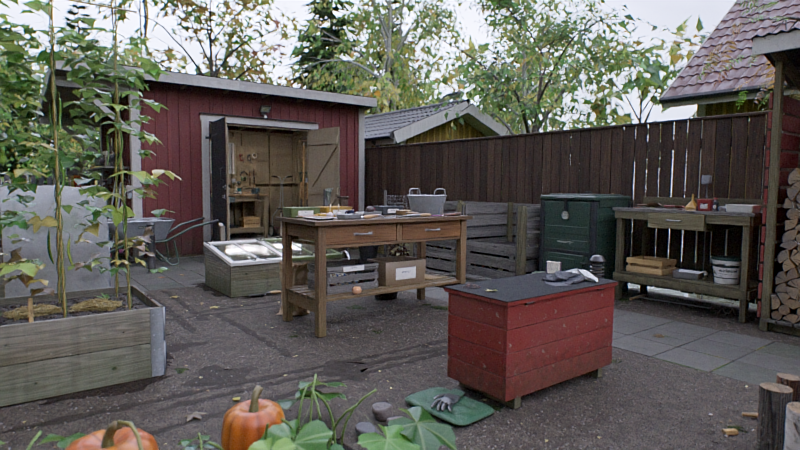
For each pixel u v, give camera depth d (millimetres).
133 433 1668
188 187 7675
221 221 7442
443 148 7913
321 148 8529
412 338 3739
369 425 2279
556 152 6317
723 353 3444
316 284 3711
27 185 2644
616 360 3296
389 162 9017
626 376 3025
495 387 2534
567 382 2918
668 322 4224
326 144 8428
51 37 2857
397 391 2763
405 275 4328
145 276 6104
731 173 4818
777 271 4170
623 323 4178
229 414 1953
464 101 11047
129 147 7313
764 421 2077
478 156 7344
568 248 5299
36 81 2976
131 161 7210
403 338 3737
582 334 2837
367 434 1801
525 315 2536
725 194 4864
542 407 2582
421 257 4942
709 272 5018
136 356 2866
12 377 2538
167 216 7526
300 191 11026
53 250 4112
